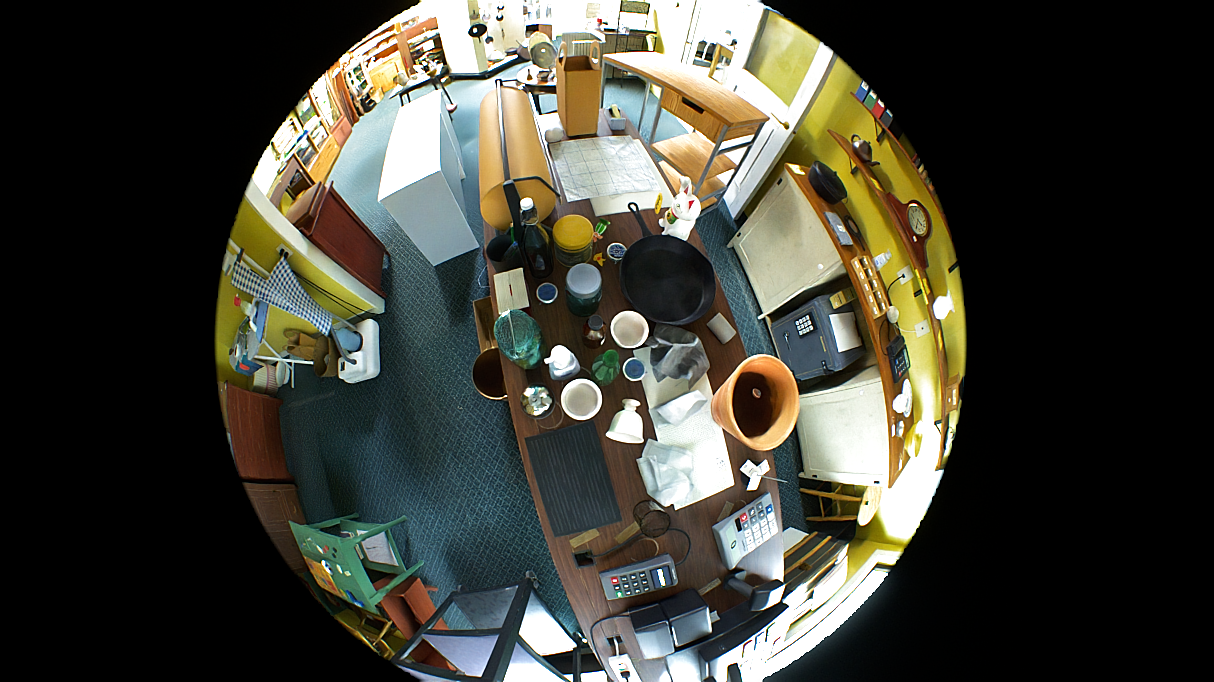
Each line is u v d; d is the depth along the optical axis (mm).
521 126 637
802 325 1312
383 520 1292
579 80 664
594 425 642
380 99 2756
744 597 504
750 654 296
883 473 707
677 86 1060
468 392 1571
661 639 371
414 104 1350
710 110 1019
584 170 852
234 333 741
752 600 390
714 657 308
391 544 1060
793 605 655
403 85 1570
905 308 771
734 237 1789
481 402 1560
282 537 600
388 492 1357
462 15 1349
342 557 601
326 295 1119
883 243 834
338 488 1303
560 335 698
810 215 1053
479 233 1862
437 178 1146
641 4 1361
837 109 679
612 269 752
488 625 989
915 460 619
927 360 616
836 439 1128
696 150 1577
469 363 1617
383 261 1790
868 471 833
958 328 313
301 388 1473
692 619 402
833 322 1145
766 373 563
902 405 681
